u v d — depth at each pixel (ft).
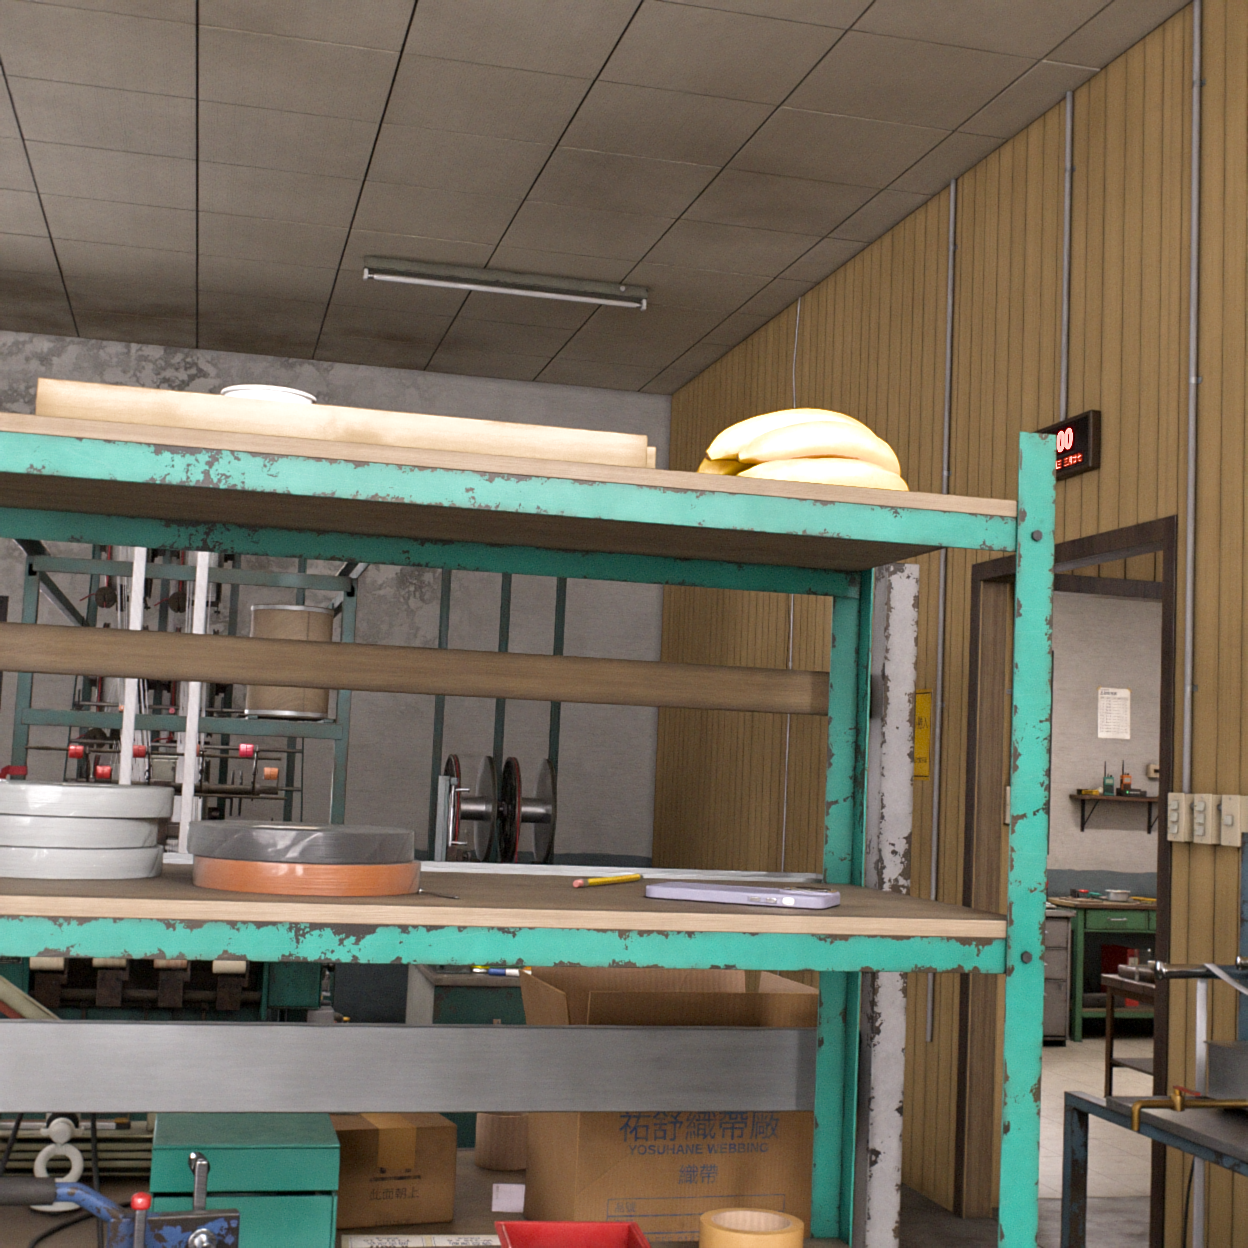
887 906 5.144
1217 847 13.977
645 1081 6.137
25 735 15.948
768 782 25.085
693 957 4.577
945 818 19.101
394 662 6.032
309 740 29.858
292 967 12.677
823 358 23.944
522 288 24.619
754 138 18.879
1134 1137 22.683
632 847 31.097
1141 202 15.798
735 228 22.047
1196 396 14.675
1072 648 33.495
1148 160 15.721
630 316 26.494
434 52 16.963
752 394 27.042
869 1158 6.181
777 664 25.031
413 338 28.487
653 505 4.642
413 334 28.221
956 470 19.400
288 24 16.473
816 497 4.753
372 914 4.380
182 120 19.101
